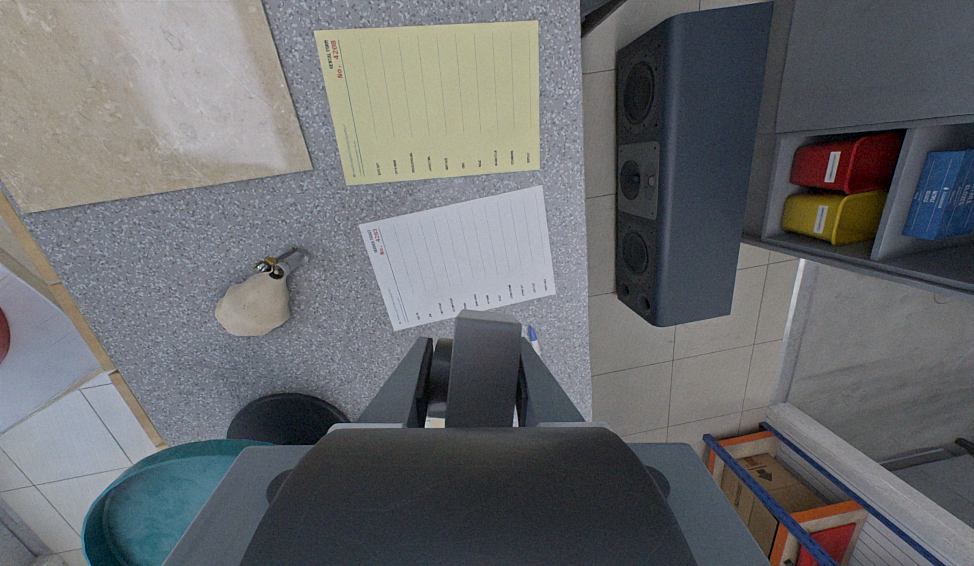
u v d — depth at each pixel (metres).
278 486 0.056
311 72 0.309
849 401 1.936
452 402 0.107
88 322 0.364
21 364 0.450
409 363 0.116
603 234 1.407
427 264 0.384
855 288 1.656
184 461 0.300
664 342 1.638
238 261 0.360
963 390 2.017
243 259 0.360
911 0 0.800
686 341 1.651
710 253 1.130
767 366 1.769
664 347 1.649
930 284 0.854
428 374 0.120
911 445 2.146
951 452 2.221
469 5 0.305
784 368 1.781
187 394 0.407
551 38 0.321
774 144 1.252
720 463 1.845
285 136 0.322
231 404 0.419
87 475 1.527
